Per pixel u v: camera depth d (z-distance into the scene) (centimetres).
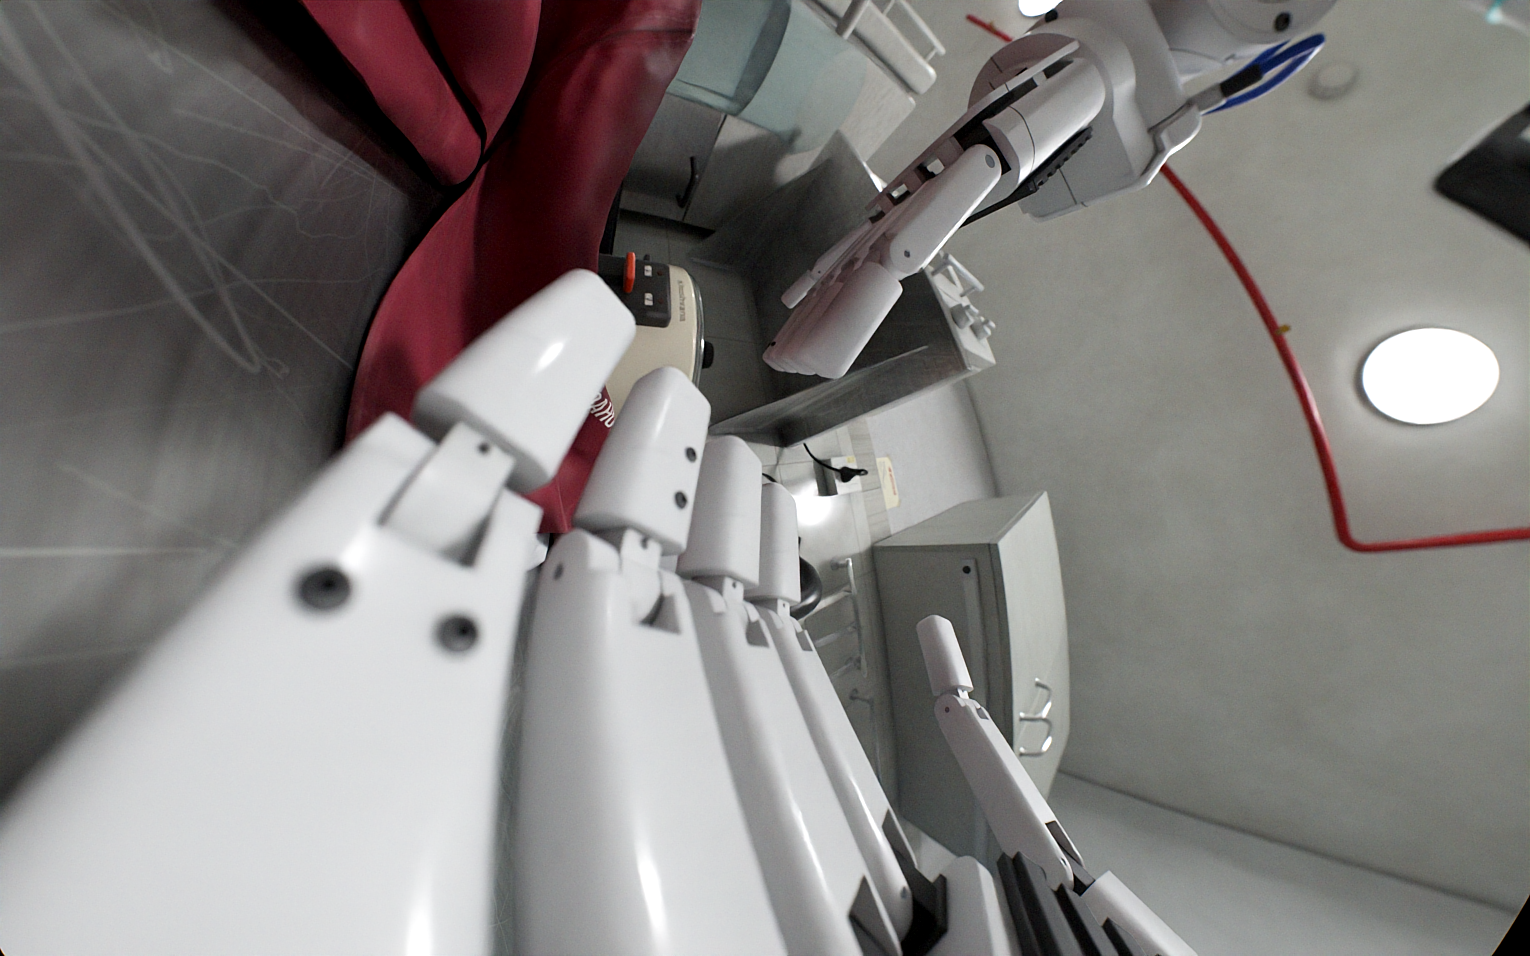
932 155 7.8
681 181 31.9
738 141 45.7
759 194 59.0
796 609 18.8
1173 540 58.5
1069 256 83.6
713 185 55.0
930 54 30.6
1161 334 60.3
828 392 46.4
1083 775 65.3
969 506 87.4
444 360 5.5
